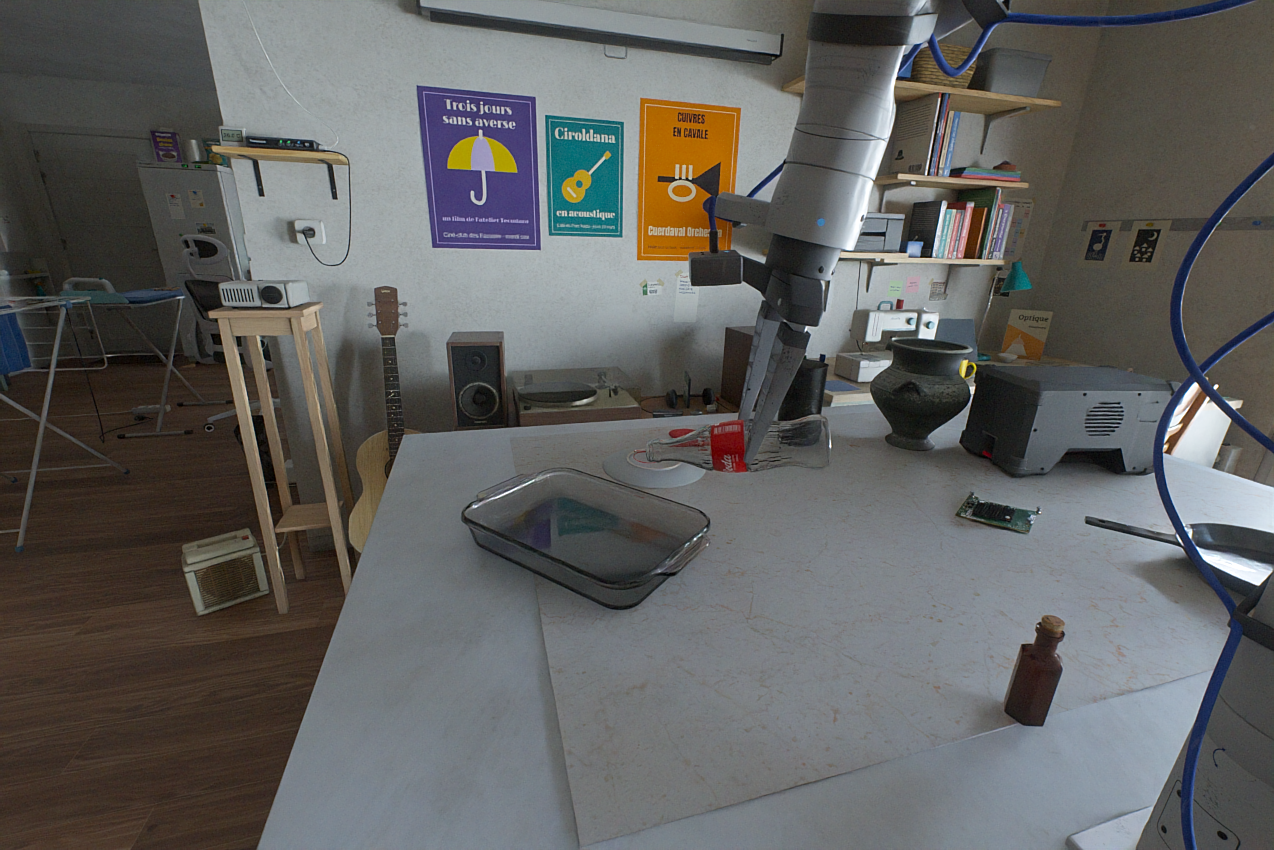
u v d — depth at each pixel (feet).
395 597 2.403
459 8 5.788
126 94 16.392
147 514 8.268
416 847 1.426
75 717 4.830
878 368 7.097
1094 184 8.535
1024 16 1.183
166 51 13.245
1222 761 1.183
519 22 6.146
